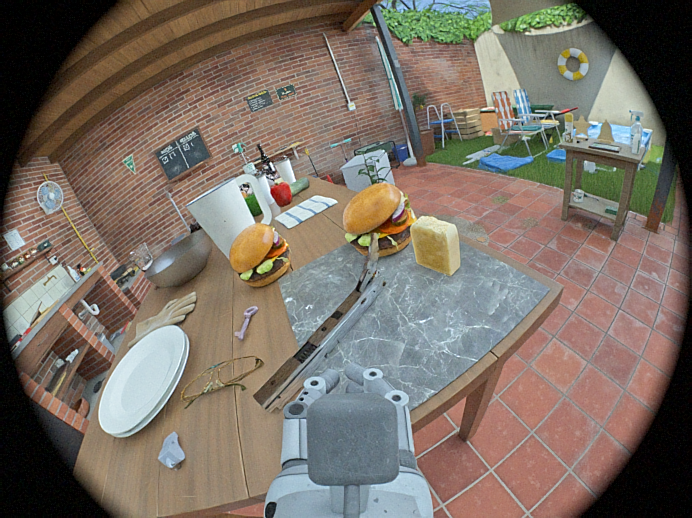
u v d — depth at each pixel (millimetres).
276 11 1796
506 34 2775
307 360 251
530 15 2110
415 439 714
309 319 336
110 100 1792
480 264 306
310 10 2159
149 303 620
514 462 505
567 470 392
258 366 287
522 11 1906
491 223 1620
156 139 2497
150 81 1984
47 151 1539
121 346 459
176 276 563
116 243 2766
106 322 2091
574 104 2535
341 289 368
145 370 325
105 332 2074
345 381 237
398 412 115
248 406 243
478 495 470
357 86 3277
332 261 443
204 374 292
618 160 761
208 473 174
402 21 2894
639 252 811
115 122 2103
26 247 1202
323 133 3443
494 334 217
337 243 500
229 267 600
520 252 1272
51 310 1060
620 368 520
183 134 2629
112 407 250
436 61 3482
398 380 218
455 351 221
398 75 2554
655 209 781
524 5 1684
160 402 252
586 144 947
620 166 764
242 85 2676
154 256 3132
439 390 194
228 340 356
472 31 3288
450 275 309
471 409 466
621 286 755
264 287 454
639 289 679
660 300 567
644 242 830
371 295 317
